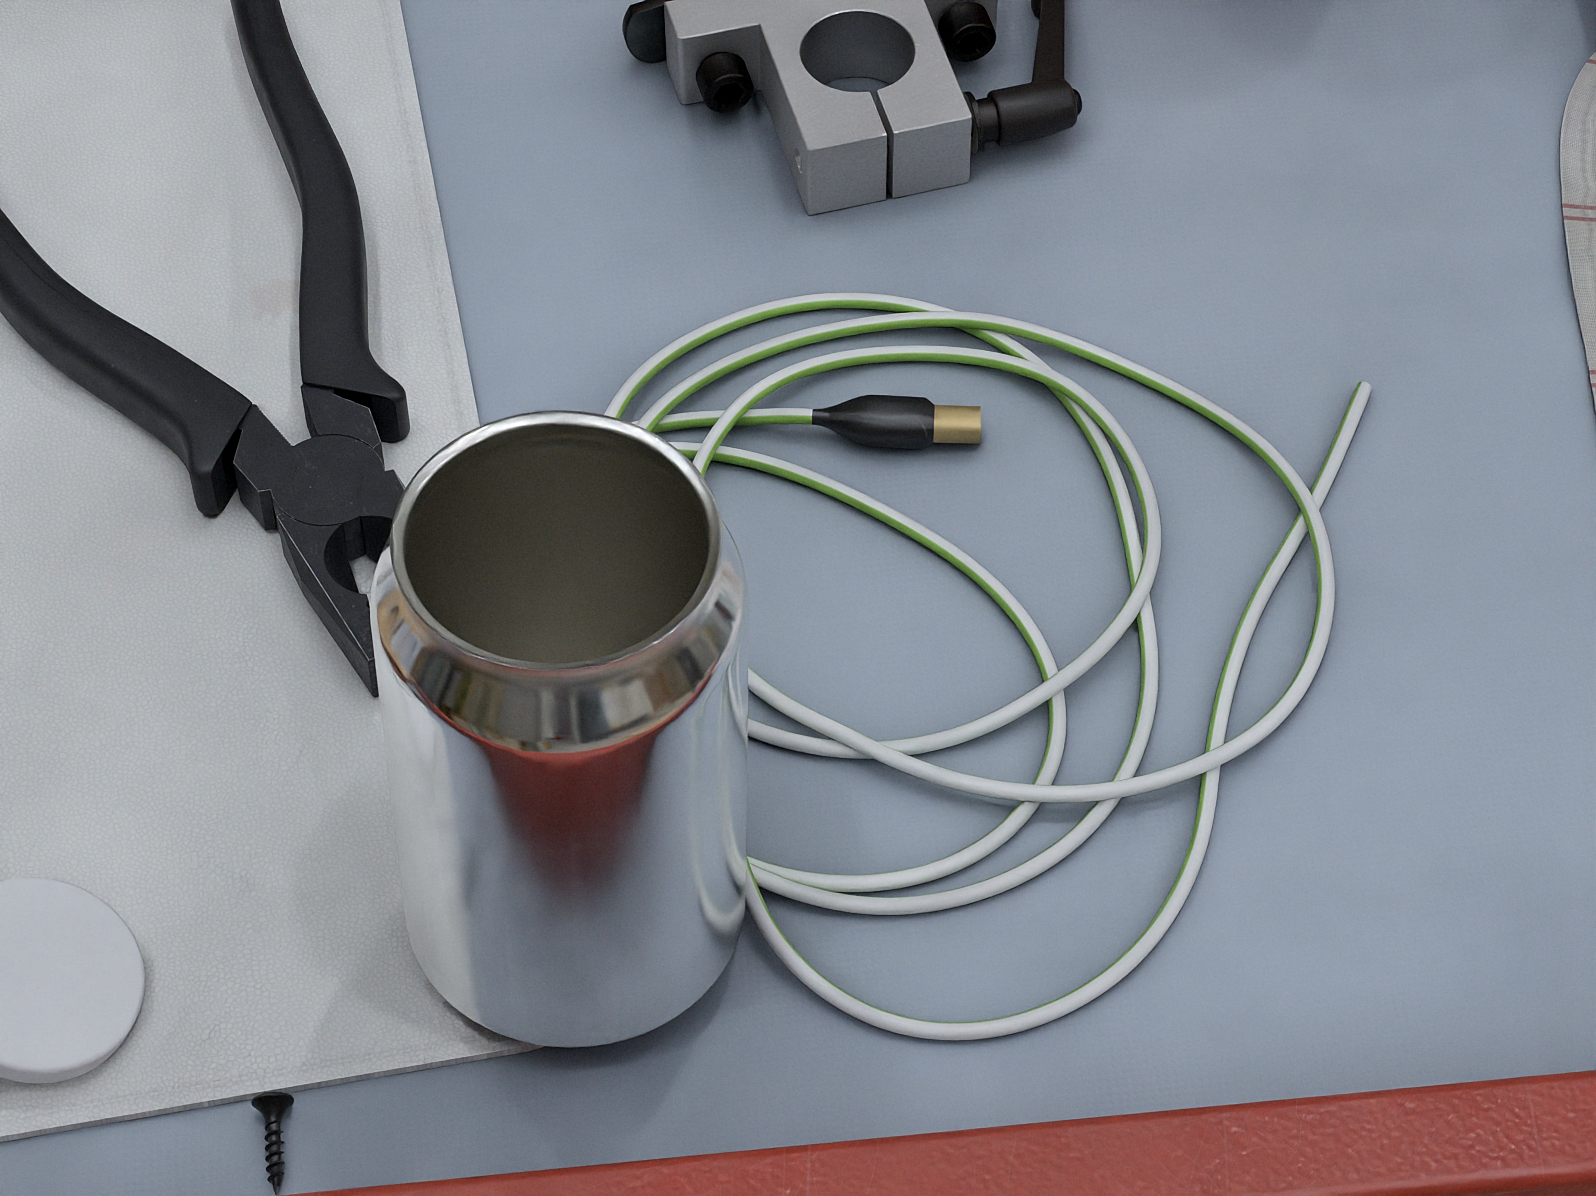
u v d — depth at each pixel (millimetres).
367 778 786
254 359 854
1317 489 828
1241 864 775
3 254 850
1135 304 864
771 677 804
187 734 793
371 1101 744
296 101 877
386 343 856
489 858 691
